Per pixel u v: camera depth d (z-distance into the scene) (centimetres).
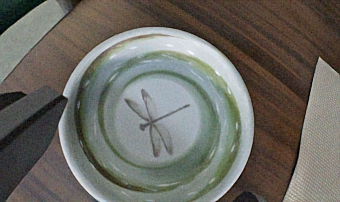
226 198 10.9
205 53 11.0
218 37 13.8
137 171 9.9
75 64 12.1
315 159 12.1
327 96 13.6
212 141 10.7
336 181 11.8
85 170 8.6
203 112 11.2
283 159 11.9
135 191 9.2
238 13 14.7
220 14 14.4
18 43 89.6
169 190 9.5
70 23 12.8
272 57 13.9
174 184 9.8
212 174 9.8
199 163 10.3
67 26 12.7
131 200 8.6
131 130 10.6
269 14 15.1
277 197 11.2
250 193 6.4
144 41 10.9
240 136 10.0
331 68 14.4
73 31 12.7
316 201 11.3
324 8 16.7
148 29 10.6
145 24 13.4
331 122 13.1
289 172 11.7
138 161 10.1
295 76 13.8
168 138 10.7
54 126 5.4
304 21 15.6
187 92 11.5
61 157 10.5
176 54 11.5
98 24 13.0
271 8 15.4
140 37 10.6
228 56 13.5
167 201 9.0
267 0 15.6
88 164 9.0
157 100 11.1
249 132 9.7
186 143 10.7
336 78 14.2
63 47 12.3
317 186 11.5
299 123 12.8
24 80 11.4
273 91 13.2
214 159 10.3
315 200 11.3
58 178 10.2
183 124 11.0
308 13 16.0
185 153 10.5
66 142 8.6
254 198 6.1
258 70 13.5
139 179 9.7
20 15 18.1
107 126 10.4
